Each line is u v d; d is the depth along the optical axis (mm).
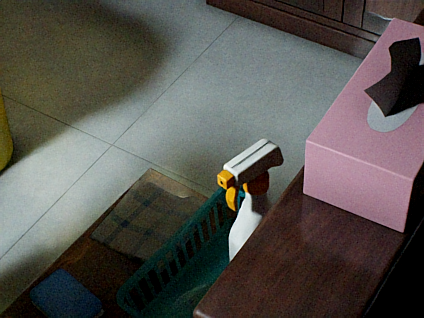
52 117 1987
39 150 1914
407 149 693
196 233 1228
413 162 683
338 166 704
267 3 2146
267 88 2025
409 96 736
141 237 1203
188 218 1217
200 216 1170
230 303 676
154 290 1137
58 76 2087
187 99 2010
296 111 1966
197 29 2192
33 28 2224
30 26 2230
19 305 1154
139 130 1945
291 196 750
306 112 1963
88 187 1830
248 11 2192
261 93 2014
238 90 2024
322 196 740
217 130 1934
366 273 690
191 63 2100
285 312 668
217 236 1216
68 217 1775
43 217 1778
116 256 1205
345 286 683
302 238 718
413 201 703
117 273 1185
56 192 1824
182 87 2040
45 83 2071
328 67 2068
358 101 735
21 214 1786
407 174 675
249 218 1078
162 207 1252
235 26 2194
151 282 1126
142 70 2089
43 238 1739
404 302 836
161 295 1150
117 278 1179
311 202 745
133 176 1847
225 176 993
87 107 2005
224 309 672
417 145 696
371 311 681
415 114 721
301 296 678
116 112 1989
